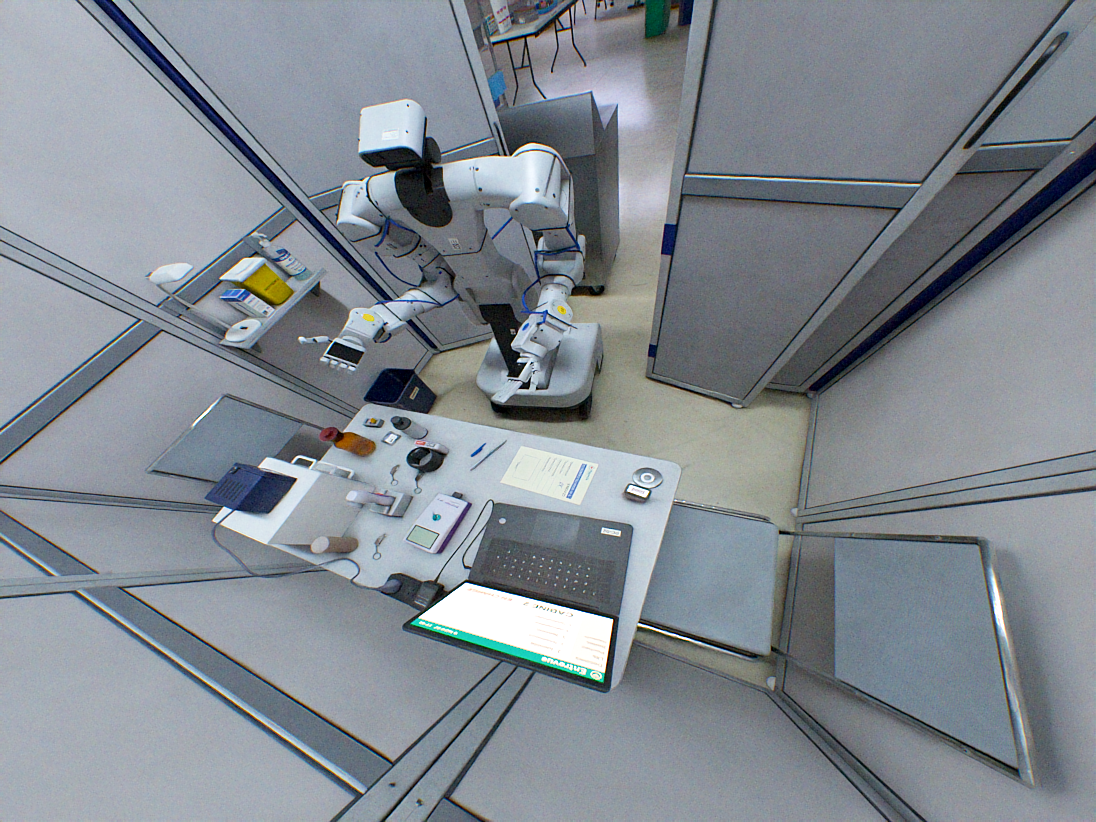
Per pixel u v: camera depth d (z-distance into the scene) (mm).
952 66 486
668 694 802
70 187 832
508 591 708
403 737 430
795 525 1298
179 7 807
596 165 1410
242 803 299
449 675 609
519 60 5424
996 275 748
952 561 551
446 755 414
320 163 1143
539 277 965
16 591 493
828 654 873
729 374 1398
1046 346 593
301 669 508
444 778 379
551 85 4483
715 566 907
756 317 1064
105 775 290
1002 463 601
